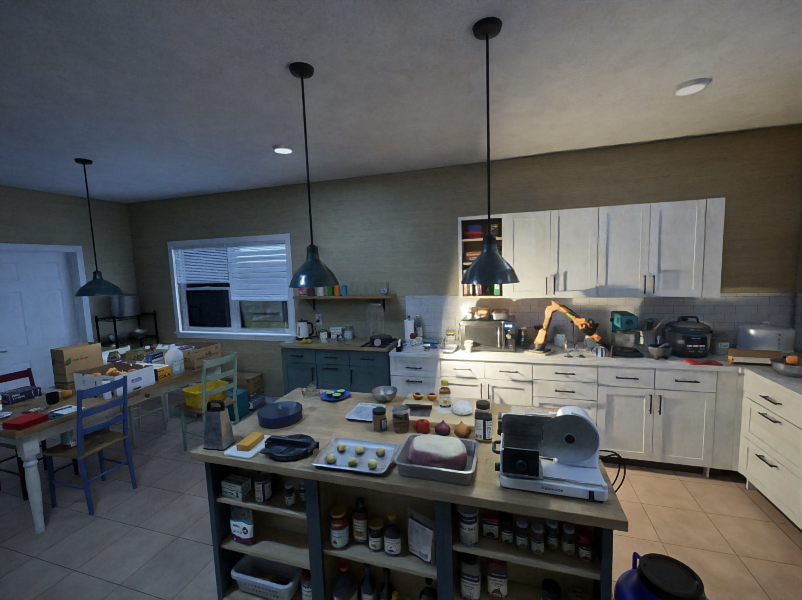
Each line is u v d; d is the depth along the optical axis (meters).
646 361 2.859
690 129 2.873
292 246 4.372
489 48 1.676
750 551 2.118
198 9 1.359
